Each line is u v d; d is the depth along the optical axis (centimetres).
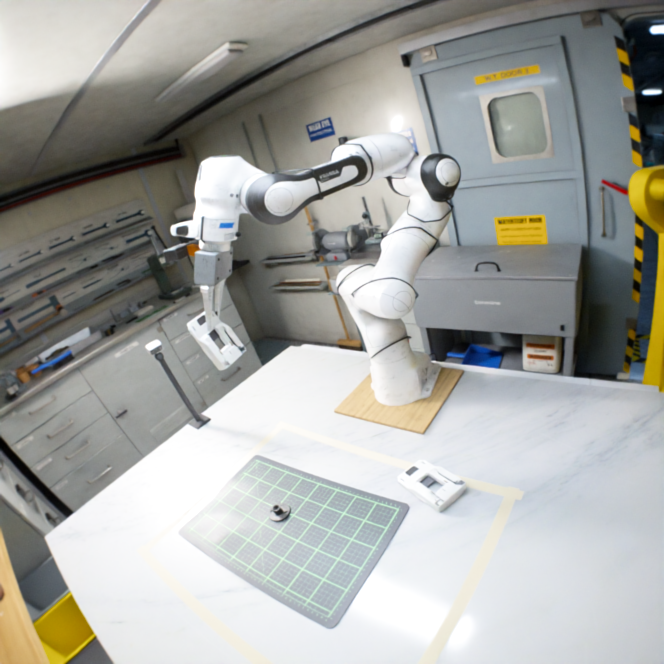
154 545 69.5
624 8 95.0
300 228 261.3
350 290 87.5
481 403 91.2
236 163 64.0
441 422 88.9
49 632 79.5
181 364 227.3
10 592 46.6
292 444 94.5
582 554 48.3
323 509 72.3
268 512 73.5
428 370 104.5
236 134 243.5
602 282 164.4
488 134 157.1
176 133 243.1
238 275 330.3
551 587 45.1
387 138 75.2
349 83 181.6
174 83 135.2
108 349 187.6
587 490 59.2
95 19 63.1
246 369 271.3
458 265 166.0
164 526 74.7
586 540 50.3
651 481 55.2
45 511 136.6
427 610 47.7
